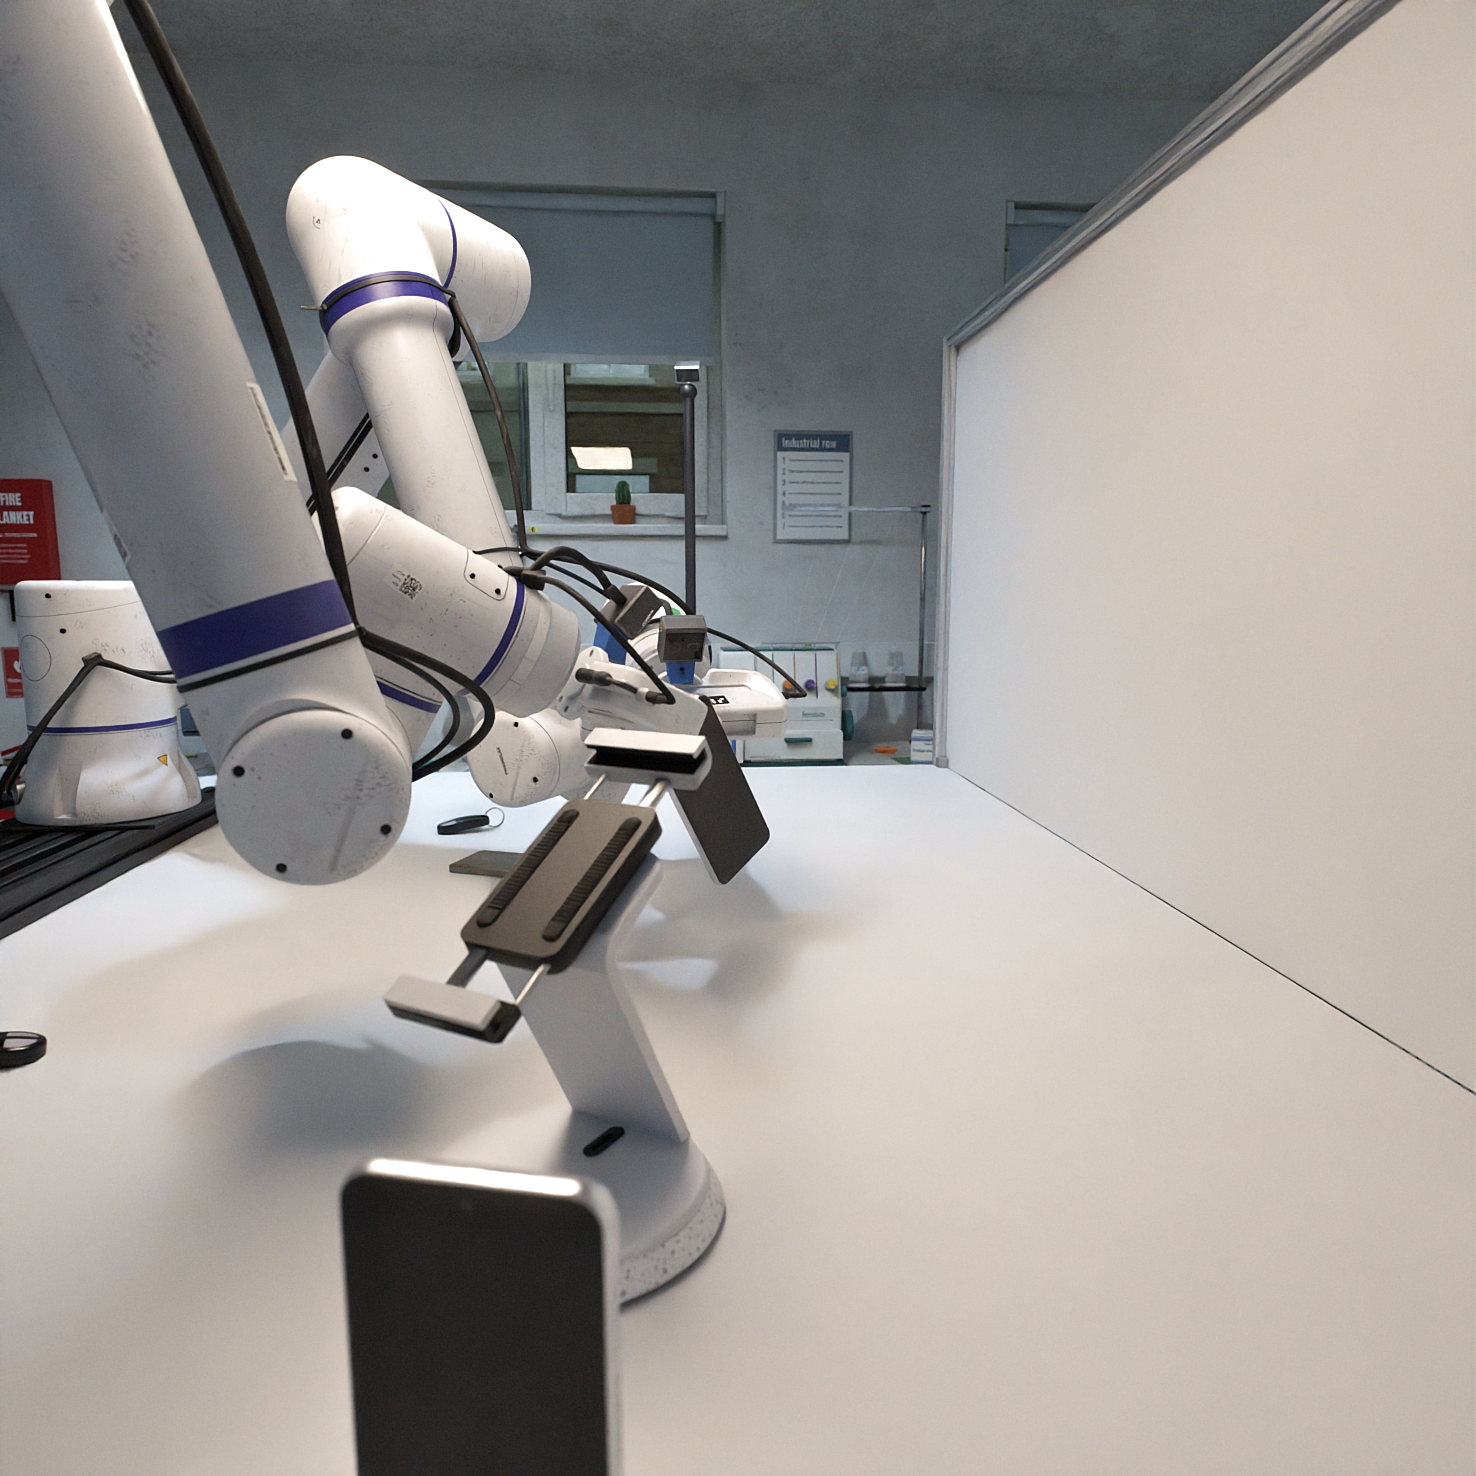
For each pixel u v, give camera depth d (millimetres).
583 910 478
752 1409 404
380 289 994
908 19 2480
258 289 595
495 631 723
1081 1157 582
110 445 509
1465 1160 578
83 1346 437
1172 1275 482
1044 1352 434
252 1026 756
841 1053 712
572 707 807
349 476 1246
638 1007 790
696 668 1043
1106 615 1182
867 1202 539
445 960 890
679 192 2836
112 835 1179
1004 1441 388
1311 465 809
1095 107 2879
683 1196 505
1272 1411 402
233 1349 436
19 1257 496
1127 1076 678
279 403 2789
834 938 945
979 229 2897
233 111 2676
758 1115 628
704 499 3105
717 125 2792
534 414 3046
